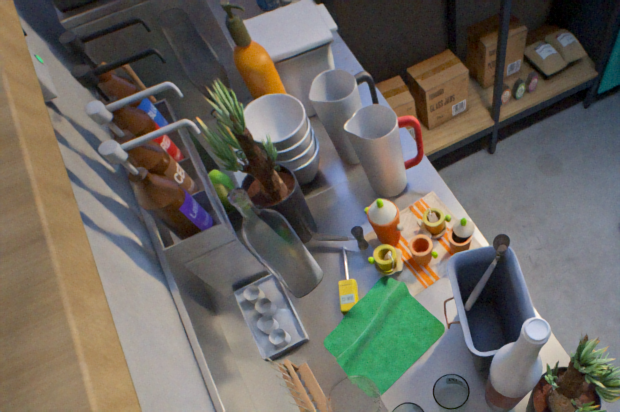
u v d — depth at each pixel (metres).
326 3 1.030
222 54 0.708
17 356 0.138
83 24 0.589
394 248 0.671
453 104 1.660
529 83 1.713
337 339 0.618
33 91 0.203
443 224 0.654
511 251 0.500
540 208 1.789
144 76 0.678
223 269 0.594
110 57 0.635
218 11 0.885
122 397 0.147
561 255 1.708
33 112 0.192
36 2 0.654
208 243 0.541
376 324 0.599
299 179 0.683
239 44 0.568
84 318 0.150
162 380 0.428
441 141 1.684
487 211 1.792
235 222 0.698
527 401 0.581
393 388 0.593
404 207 0.699
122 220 0.535
